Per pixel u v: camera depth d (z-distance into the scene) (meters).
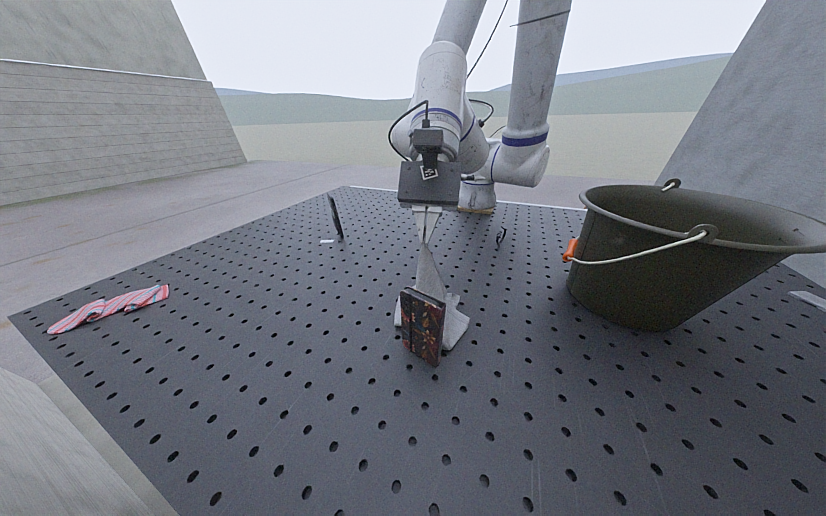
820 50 1.122
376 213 1.046
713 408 0.331
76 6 4.235
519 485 0.268
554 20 0.550
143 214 3.388
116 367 0.414
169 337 0.469
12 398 0.882
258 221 1.001
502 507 0.254
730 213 0.427
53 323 0.512
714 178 1.548
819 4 1.167
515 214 0.989
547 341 0.436
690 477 0.270
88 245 2.550
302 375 0.391
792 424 0.312
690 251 0.327
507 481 0.272
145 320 0.512
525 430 0.315
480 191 0.976
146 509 0.769
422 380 0.378
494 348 0.426
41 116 4.151
